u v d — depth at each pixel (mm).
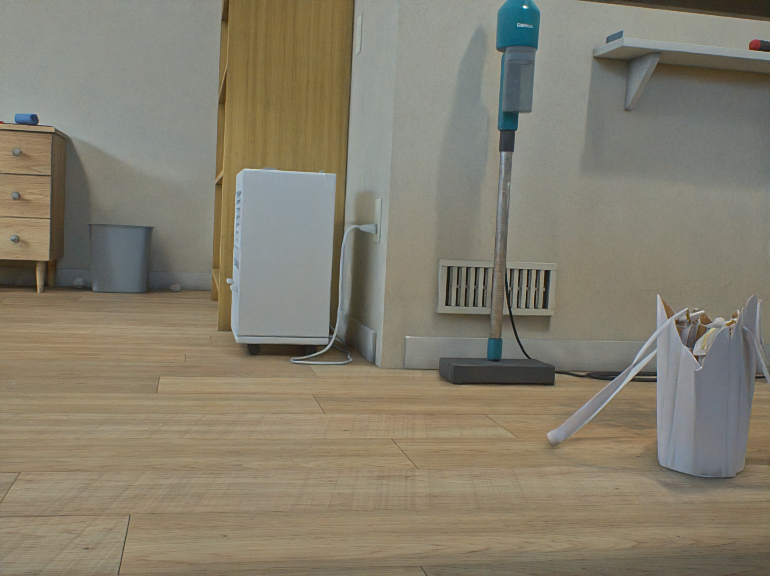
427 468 1397
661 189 2430
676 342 1393
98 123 4145
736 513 1242
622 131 2391
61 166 4003
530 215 2360
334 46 2869
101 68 4126
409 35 2251
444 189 2305
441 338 2329
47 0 4051
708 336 1407
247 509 1160
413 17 2249
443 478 1345
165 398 1816
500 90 2185
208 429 1576
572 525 1160
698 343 1378
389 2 2350
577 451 1548
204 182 4267
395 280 2301
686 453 1416
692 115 2429
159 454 1399
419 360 2322
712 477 1421
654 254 2443
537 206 2361
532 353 2384
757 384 2347
